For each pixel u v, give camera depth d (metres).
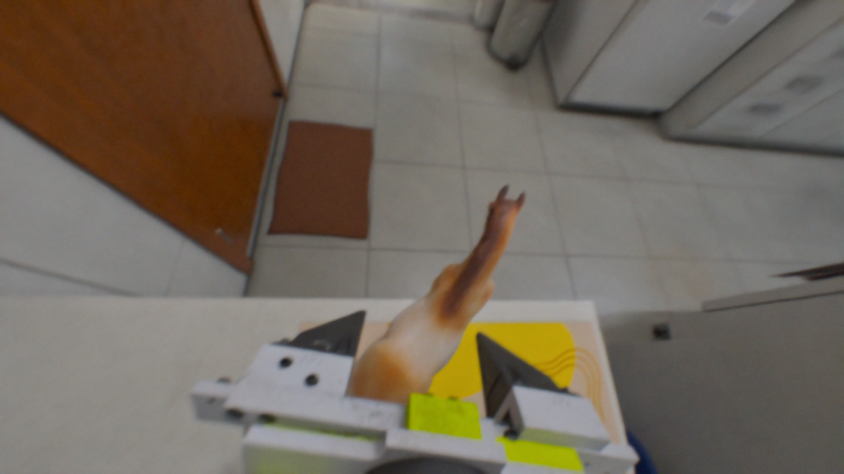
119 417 0.315
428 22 1.836
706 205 1.573
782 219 1.611
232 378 0.343
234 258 0.969
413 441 0.102
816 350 0.462
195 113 0.761
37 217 0.417
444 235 1.288
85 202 0.484
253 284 1.099
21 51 0.392
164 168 0.659
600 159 1.593
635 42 1.287
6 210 0.382
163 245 0.663
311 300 0.388
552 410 0.138
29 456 0.294
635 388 0.779
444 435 0.106
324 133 1.396
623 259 1.369
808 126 1.577
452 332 0.199
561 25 1.683
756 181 1.699
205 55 0.794
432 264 1.229
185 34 0.712
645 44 1.296
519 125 1.606
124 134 0.553
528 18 1.536
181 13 0.695
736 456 0.558
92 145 0.480
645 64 1.386
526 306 0.426
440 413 0.113
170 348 0.345
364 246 1.217
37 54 0.410
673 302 1.319
